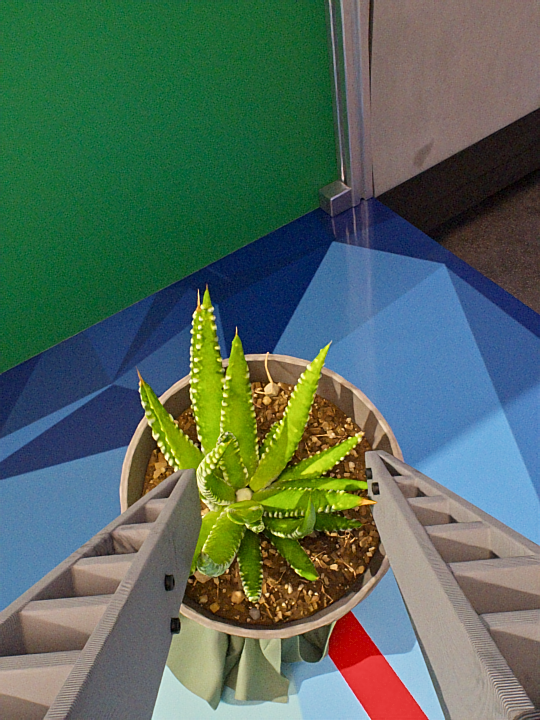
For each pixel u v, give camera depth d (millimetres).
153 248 644
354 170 689
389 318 605
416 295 619
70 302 630
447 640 72
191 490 132
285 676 397
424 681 399
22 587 483
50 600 81
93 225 590
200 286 678
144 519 117
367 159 689
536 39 1195
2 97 479
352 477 191
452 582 74
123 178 576
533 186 1819
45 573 488
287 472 186
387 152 1157
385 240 680
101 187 570
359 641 420
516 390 529
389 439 185
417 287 626
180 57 534
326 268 665
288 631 160
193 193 629
